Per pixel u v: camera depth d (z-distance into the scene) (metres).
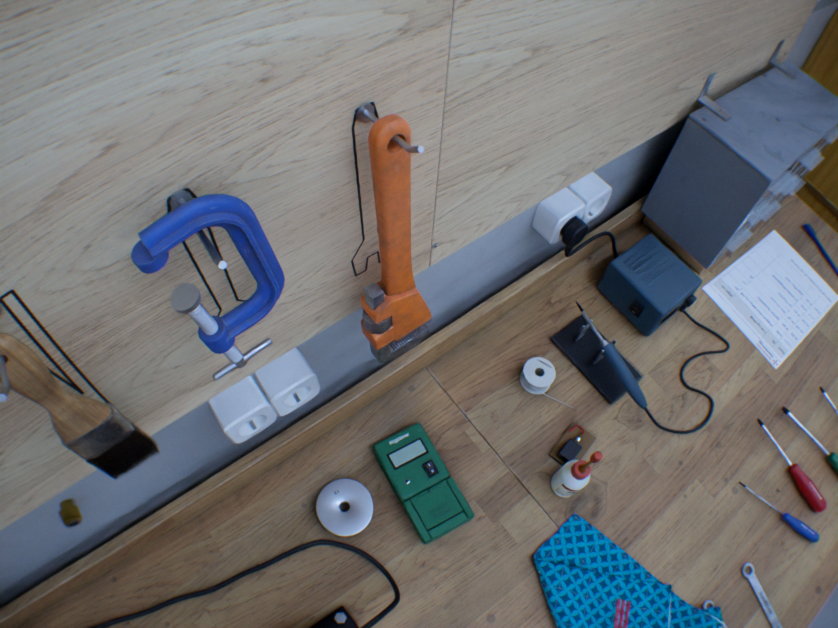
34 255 0.293
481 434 0.819
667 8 0.541
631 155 0.898
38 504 0.474
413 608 0.684
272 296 0.414
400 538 0.733
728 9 0.635
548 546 0.731
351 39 0.336
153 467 0.647
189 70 0.279
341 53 0.340
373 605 0.683
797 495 0.772
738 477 0.789
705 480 0.787
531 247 0.915
